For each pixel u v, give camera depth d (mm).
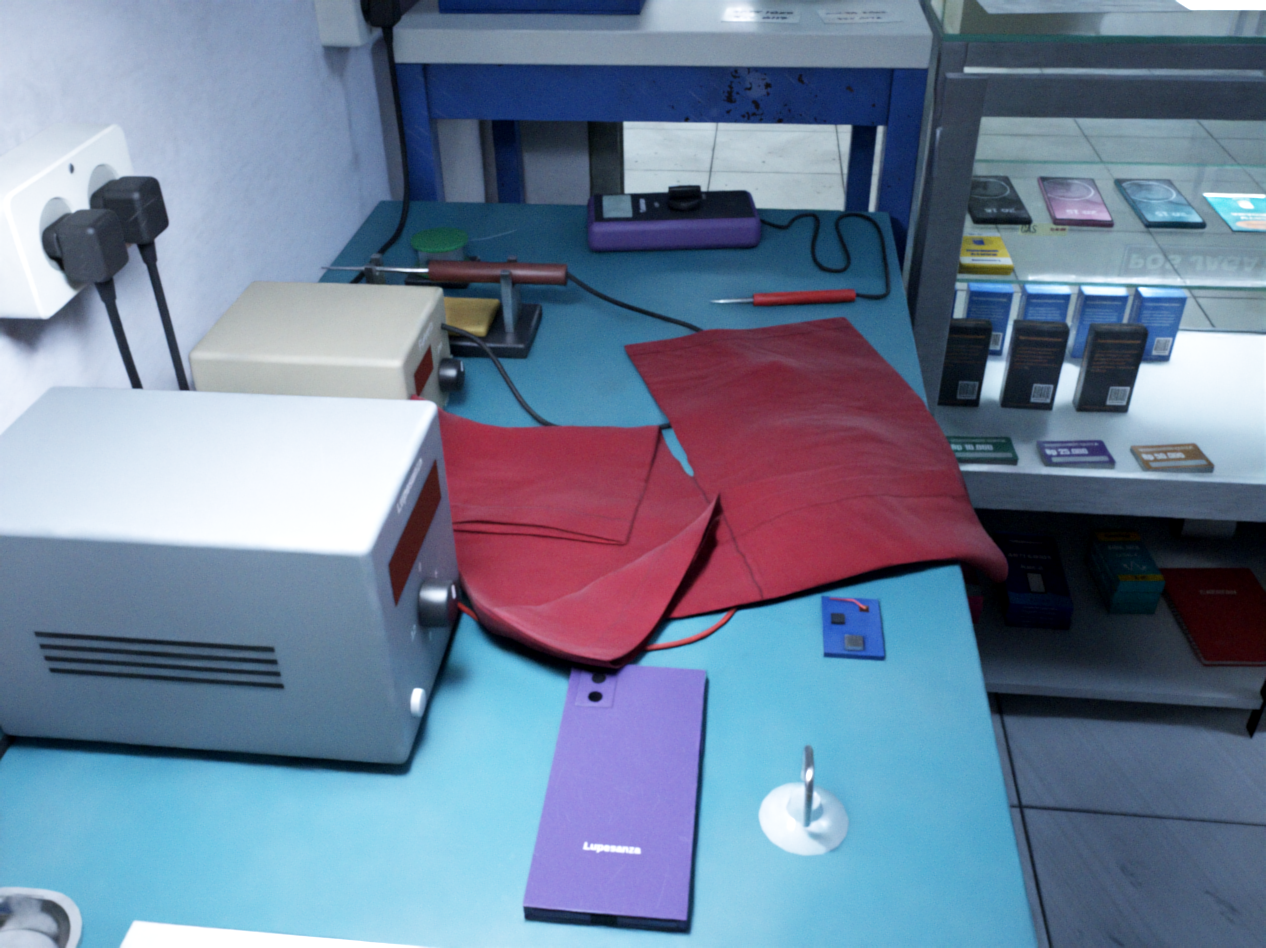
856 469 772
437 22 1226
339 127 1143
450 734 617
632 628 664
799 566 704
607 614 673
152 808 580
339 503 536
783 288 1063
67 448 580
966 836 556
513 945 513
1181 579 1790
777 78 1195
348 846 558
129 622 550
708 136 3837
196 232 860
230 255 918
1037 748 1618
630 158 3672
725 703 632
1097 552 1789
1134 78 1134
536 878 530
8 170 613
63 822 574
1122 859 1464
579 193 1840
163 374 821
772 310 1026
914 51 1159
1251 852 1469
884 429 836
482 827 566
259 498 541
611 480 802
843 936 513
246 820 573
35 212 605
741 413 871
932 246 1252
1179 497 1394
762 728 616
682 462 829
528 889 525
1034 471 1401
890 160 1223
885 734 611
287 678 560
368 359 768
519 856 552
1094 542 1801
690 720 609
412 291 852
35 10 658
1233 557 1851
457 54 1212
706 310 1029
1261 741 1621
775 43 1170
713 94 1211
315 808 578
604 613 674
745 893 532
